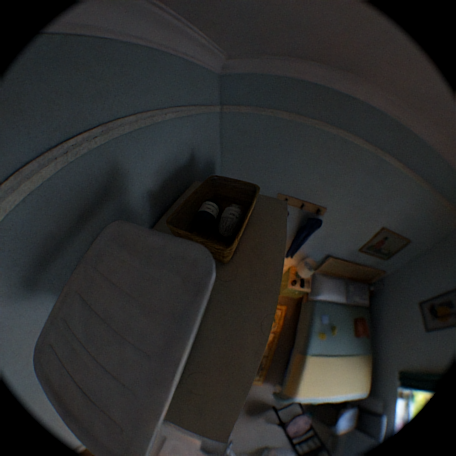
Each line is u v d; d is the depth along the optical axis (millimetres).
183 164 674
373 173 616
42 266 138
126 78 187
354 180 754
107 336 108
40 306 115
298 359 1017
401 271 914
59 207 177
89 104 148
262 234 543
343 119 504
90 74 101
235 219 488
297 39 169
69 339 82
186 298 164
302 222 1317
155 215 586
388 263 1050
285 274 2085
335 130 581
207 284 175
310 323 1296
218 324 326
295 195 1133
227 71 542
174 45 207
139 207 476
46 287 142
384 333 770
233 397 173
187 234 385
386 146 426
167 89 343
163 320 139
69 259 219
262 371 1254
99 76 122
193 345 280
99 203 299
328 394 545
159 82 293
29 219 105
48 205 147
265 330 307
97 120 192
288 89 531
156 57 210
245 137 922
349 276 1562
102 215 319
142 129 350
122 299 150
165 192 610
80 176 215
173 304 157
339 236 1214
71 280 149
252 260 467
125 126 276
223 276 429
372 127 415
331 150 706
